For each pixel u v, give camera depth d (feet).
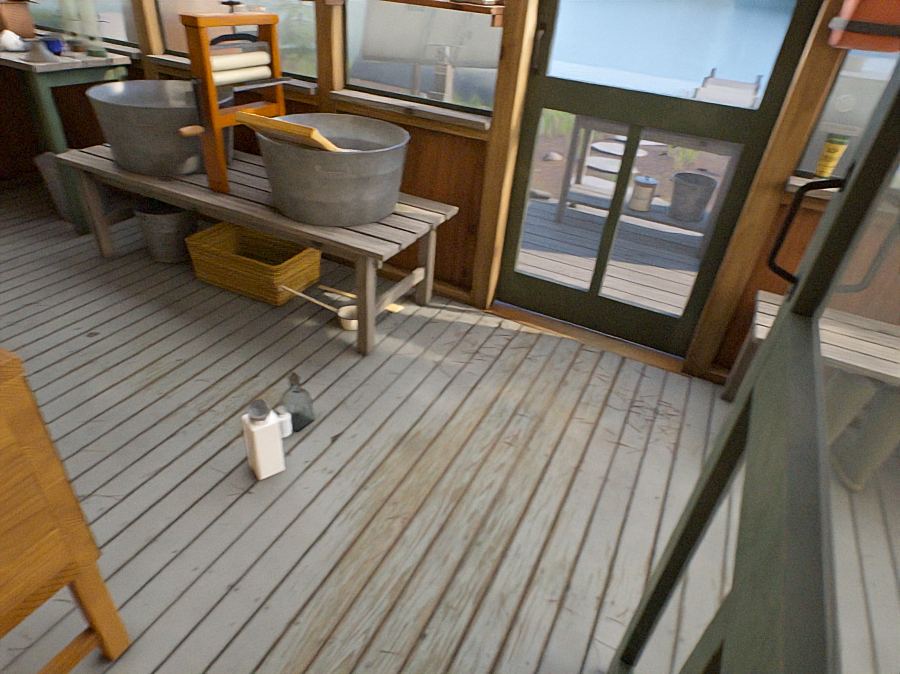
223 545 4.693
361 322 6.832
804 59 5.301
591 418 6.457
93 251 8.789
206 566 4.521
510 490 5.457
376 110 7.534
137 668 3.849
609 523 5.227
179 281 8.245
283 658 3.987
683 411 6.716
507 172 7.176
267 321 7.564
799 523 1.271
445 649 4.136
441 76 11.517
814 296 2.075
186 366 6.625
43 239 8.990
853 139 8.635
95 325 7.149
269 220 6.605
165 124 7.121
